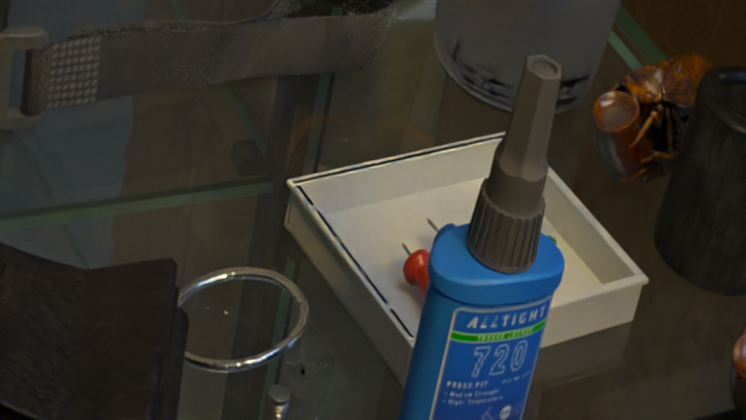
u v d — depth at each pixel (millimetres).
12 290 529
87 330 527
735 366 576
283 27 666
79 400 510
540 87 490
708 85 634
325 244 600
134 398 508
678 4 877
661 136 668
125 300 532
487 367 522
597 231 630
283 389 504
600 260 631
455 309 511
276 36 667
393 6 692
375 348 584
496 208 504
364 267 610
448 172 649
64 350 521
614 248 624
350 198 628
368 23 684
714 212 634
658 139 670
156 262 540
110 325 527
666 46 887
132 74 641
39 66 616
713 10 857
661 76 661
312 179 615
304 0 714
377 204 635
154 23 640
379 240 622
